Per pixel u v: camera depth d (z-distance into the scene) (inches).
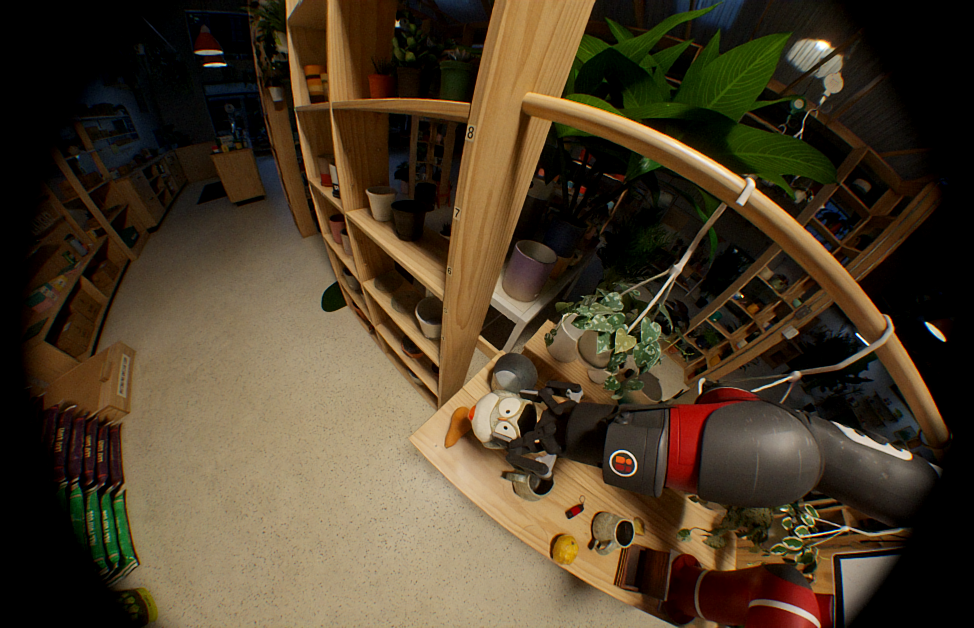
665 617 8.22
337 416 38.63
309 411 36.92
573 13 5.41
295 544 19.54
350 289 47.57
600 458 6.57
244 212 78.88
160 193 50.34
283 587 13.71
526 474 16.37
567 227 37.60
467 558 26.86
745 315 182.33
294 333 47.69
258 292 51.51
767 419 3.35
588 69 13.93
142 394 18.54
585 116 7.18
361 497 29.68
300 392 38.76
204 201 76.44
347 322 55.82
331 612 13.96
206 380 29.72
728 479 3.31
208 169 97.89
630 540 12.67
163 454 15.76
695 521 16.08
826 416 88.93
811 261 3.96
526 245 36.38
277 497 23.49
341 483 30.11
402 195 134.70
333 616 13.59
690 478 4.16
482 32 175.28
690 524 15.83
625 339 9.66
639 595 10.34
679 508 17.42
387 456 36.71
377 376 48.17
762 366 118.60
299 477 27.67
